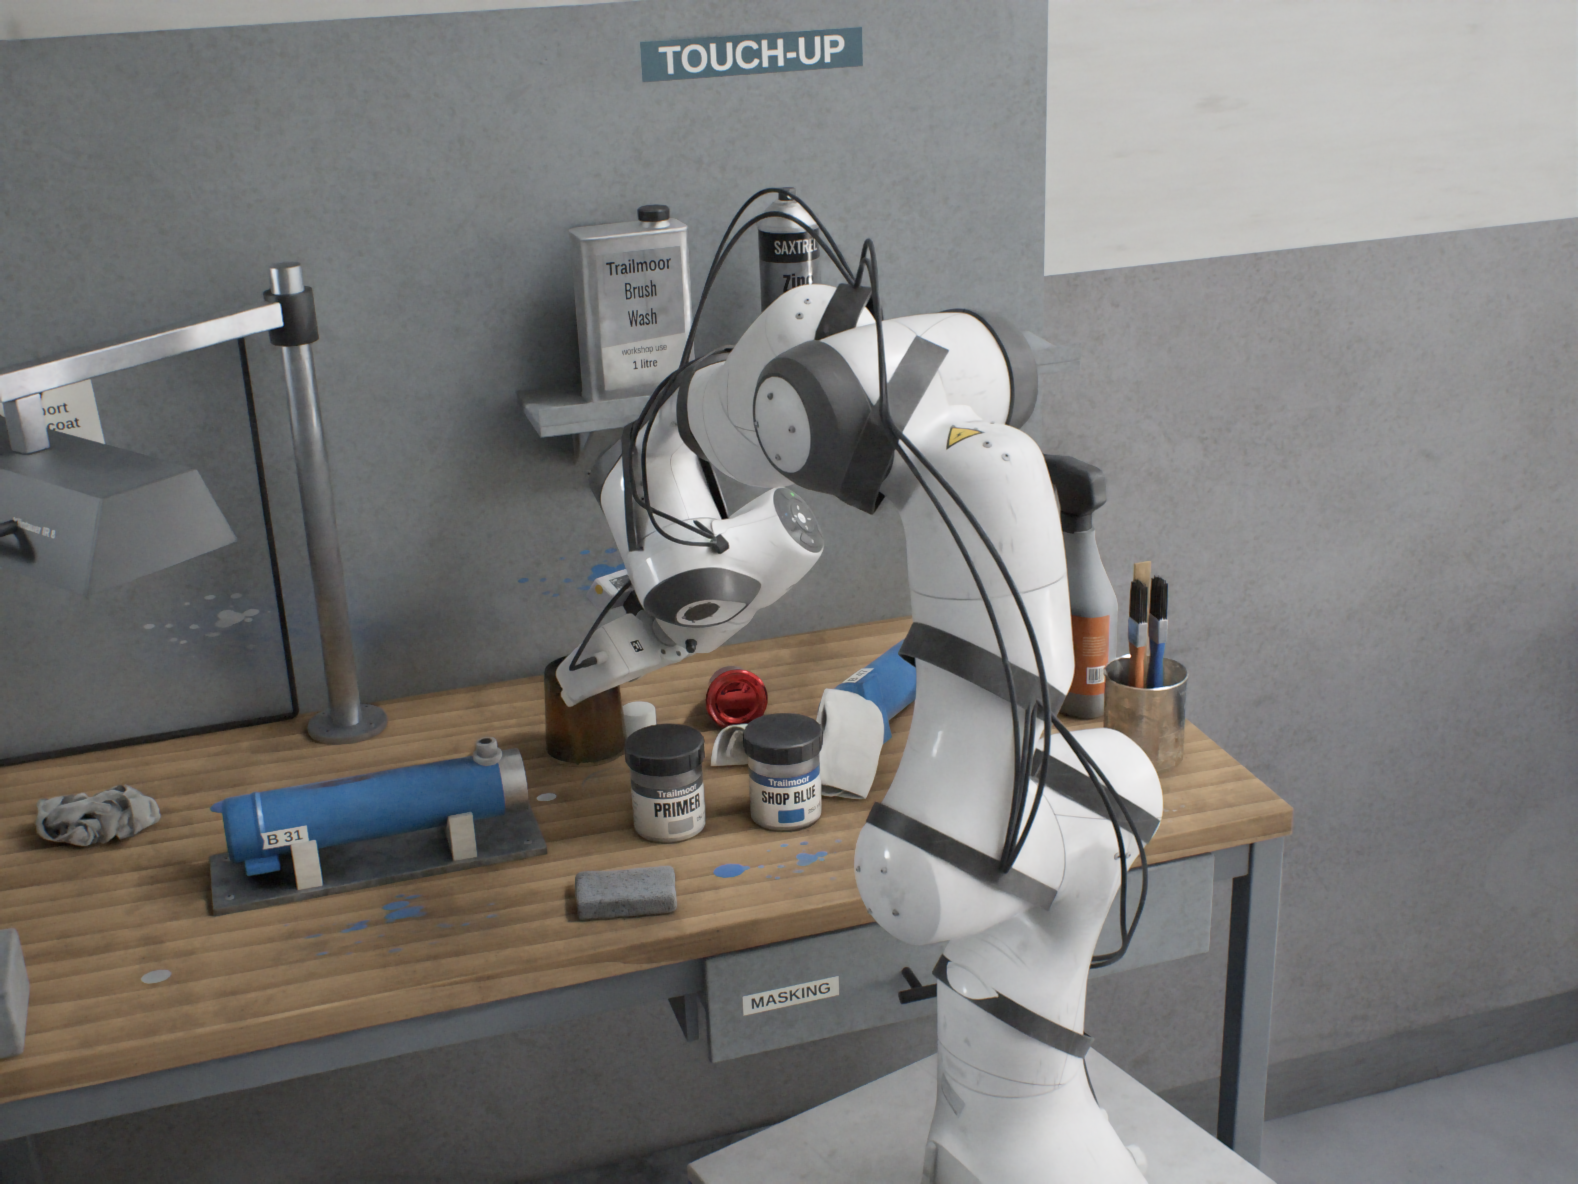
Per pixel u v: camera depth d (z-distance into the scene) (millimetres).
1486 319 2372
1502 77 2255
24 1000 1529
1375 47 2187
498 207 1924
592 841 1770
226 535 1622
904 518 1298
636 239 1881
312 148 1847
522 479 2035
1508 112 2275
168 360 1875
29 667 1940
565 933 1624
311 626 2019
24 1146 2079
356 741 1978
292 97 1825
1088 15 2063
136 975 1586
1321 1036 2725
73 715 1972
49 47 1743
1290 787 2542
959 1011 1381
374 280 1911
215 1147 2220
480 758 1739
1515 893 2746
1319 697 2502
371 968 1584
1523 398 2434
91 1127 2160
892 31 1988
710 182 1984
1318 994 2694
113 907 1688
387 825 1712
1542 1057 2865
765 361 1392
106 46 1758
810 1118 1593
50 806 1800
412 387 1962
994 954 1384
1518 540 2514
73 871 1750
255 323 1797
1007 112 2061
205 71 1792
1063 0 2048
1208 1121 2710
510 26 1865
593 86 1911
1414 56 2208
